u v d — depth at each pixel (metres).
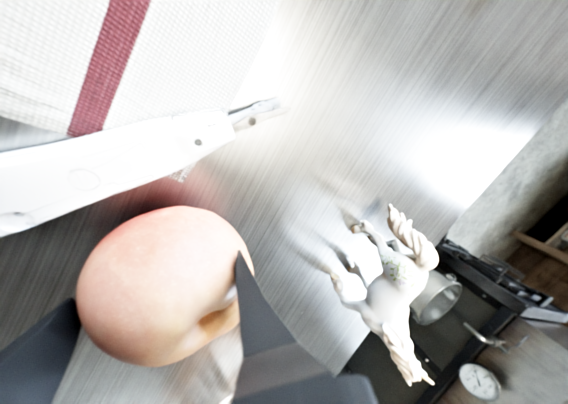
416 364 0.229
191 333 0.128
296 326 0.302
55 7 0.109
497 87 0.252
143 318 0.105
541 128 2.076
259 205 0.196
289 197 0.205
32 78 0.115
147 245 0.114
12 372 0.105
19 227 0.125
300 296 0.278
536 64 0.259
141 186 0.152
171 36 0.126
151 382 0.235
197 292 0.111
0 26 0.107
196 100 0.142
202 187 0.169
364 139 0.211
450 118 0.245
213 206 0.179
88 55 0.118
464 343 1.374
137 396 0.235
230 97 0.149
